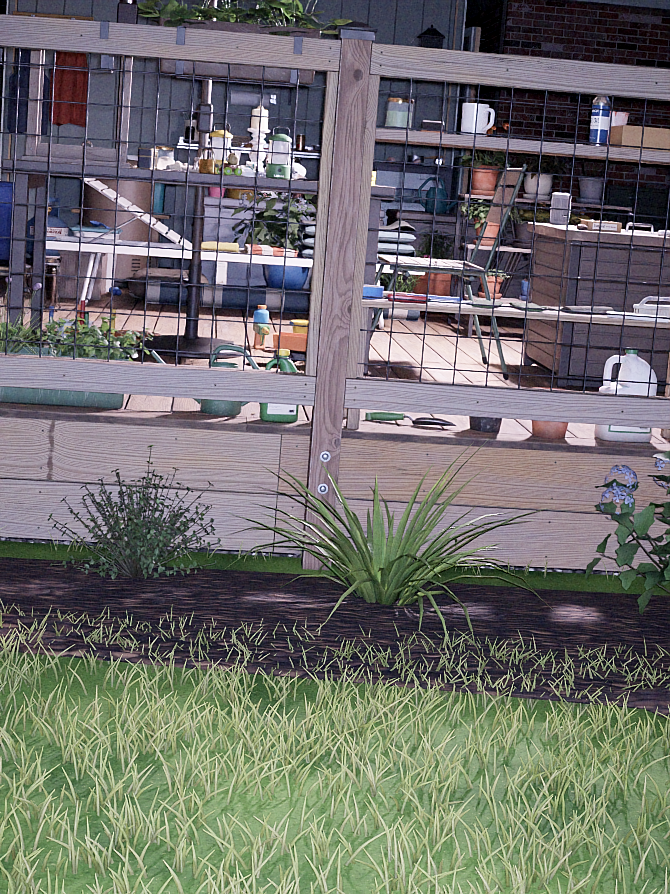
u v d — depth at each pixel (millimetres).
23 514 4909
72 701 3483
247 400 4801
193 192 11156
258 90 11654
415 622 4272
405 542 4343
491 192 8621
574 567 5064
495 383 6380
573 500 5024
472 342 7959
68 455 4887
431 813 3073
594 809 3104
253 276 9644
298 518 4784
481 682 3788
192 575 4647
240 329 7731
